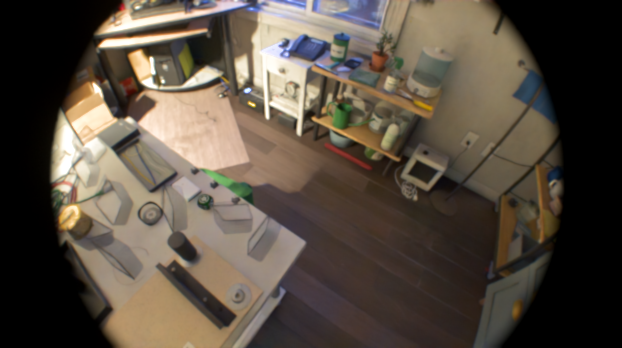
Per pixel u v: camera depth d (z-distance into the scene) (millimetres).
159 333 340
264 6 1624
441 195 1480
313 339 935
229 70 1815
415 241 1277
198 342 342
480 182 1501
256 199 1361
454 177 1591
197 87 1939
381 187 1507
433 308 1048
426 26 1117
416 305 1054
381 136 1515
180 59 1826
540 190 986
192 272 413
